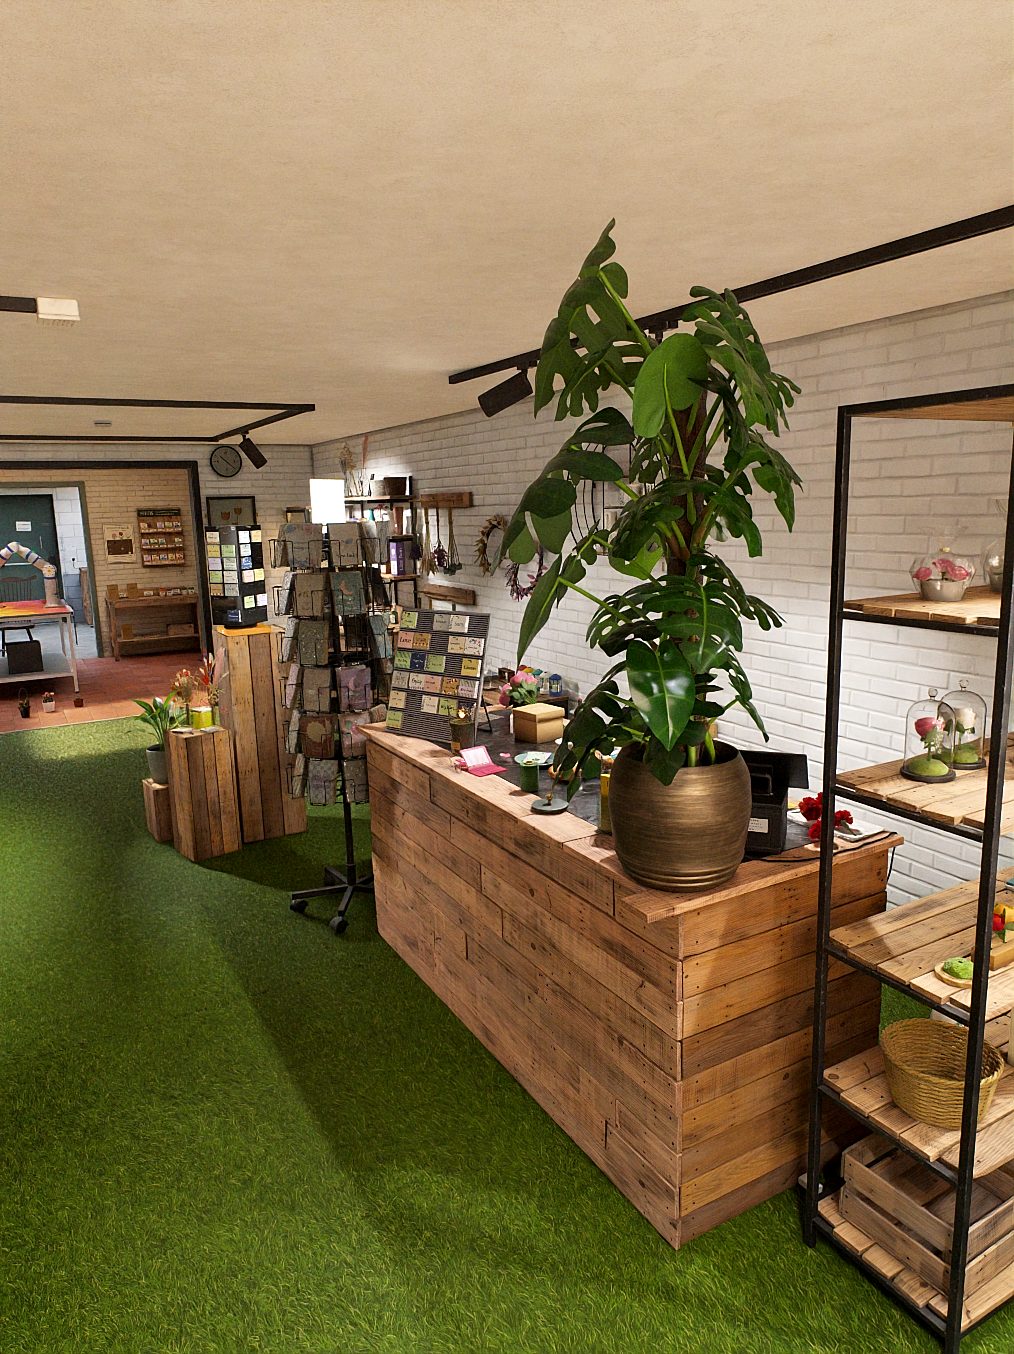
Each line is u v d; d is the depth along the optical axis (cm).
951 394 160.6
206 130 140.3
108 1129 266.9
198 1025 318.7
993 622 161.0
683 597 161.4
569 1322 199.7
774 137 149.2
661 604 160.8
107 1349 196.7
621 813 202.7
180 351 334.0
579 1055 246.6
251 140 144.6
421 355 357.8
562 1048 255.2
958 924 206.7
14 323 277.4
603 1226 227.0
